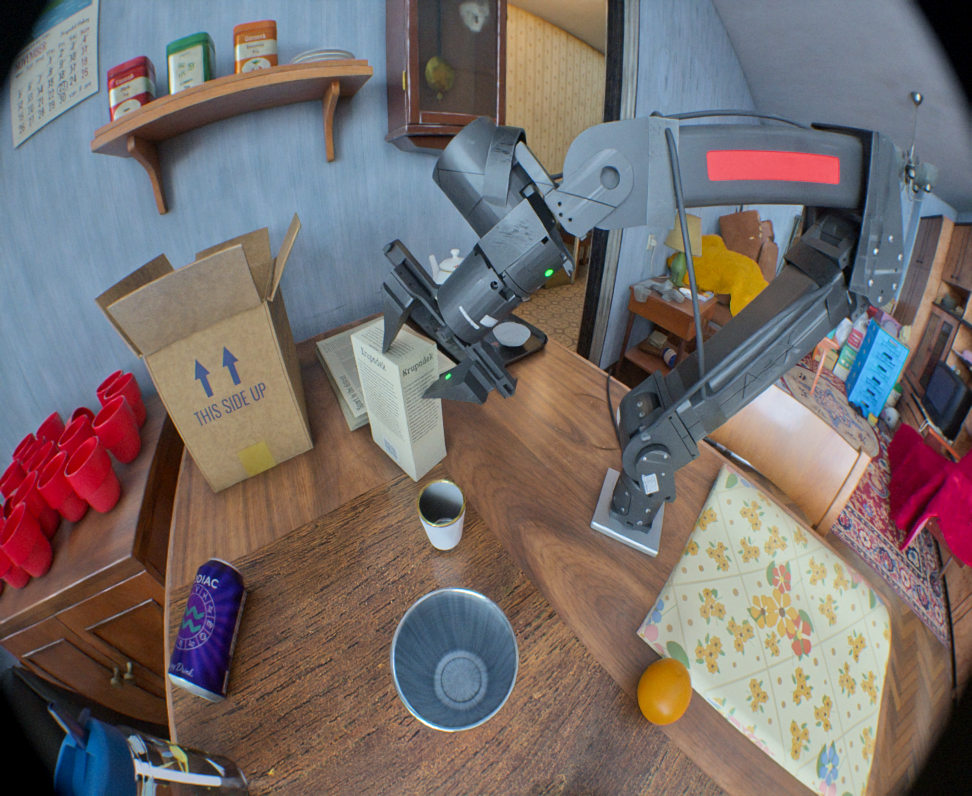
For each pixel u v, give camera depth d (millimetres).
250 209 492
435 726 125
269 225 535
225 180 429
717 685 173
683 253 1544
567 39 2291
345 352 578
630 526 313
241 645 200
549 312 2695
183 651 137
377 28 457
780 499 1107
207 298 232
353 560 292
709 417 216
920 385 1024
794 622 187
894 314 1624
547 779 147
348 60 369
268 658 199
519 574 289
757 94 2007
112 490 231
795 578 221
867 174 77
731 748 127
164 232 377
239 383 307
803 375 2039
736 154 125
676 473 379
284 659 202
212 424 299
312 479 370
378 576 282
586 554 303
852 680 103
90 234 247
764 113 135
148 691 241
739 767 111
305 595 255
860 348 1698
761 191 128
